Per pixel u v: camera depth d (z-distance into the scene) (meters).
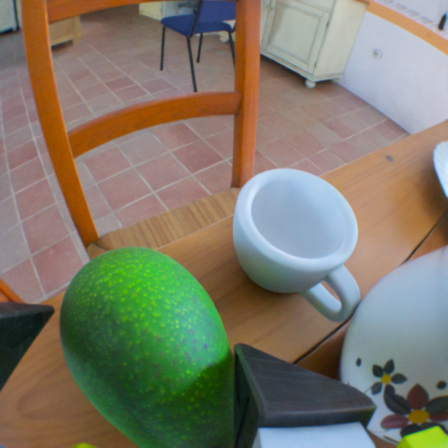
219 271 0.175
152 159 1.341
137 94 1.707
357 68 2.056
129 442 0.107
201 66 2.074
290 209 0.177
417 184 0.262
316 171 1.444
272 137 1.570
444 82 1.504
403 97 1.861
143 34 2.556
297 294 0.172
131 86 1.771
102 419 0.112
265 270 0.135
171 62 2.079
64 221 1.067
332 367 0.145
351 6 1.554
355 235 0.138
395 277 0.110
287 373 0.071
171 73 1.943
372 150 1.672
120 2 0.327
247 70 0.482
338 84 2.266
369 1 1.593
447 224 0.233
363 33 1.819
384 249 0.202
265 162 1.428
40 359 0.123
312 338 0.155
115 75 1.870
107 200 1.159
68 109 1.551
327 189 0.157
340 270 0.132
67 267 0.950
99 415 0.113
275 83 2.035
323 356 0.149
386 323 0.094
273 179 0.157
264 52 2.193
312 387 0.059
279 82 2.059
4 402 0.100
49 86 0.321
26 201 1.095
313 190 0.162
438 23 1.272
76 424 0.106
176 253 0.179
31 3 0.230
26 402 0.105
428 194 0.255
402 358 0.080
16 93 1.673
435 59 1.465
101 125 0.423
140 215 1.136
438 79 1.533
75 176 0.427
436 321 0.072
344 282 0.128
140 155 1.349
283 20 1.869
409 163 0.283
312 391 0.057
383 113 2.078
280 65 2.310
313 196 0.165
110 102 1.625
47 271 0.924
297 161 1.471
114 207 1.142
